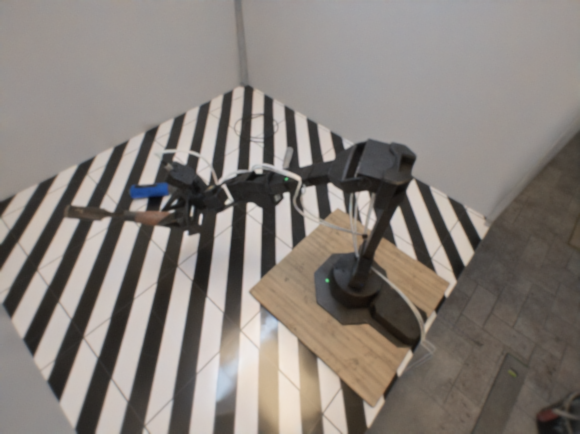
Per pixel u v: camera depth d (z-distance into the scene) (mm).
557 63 673
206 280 826
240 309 782
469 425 1354
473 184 975
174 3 1020
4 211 934
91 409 636
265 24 1166
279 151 1168
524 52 700
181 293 800
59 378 668
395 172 451
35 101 882
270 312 773
